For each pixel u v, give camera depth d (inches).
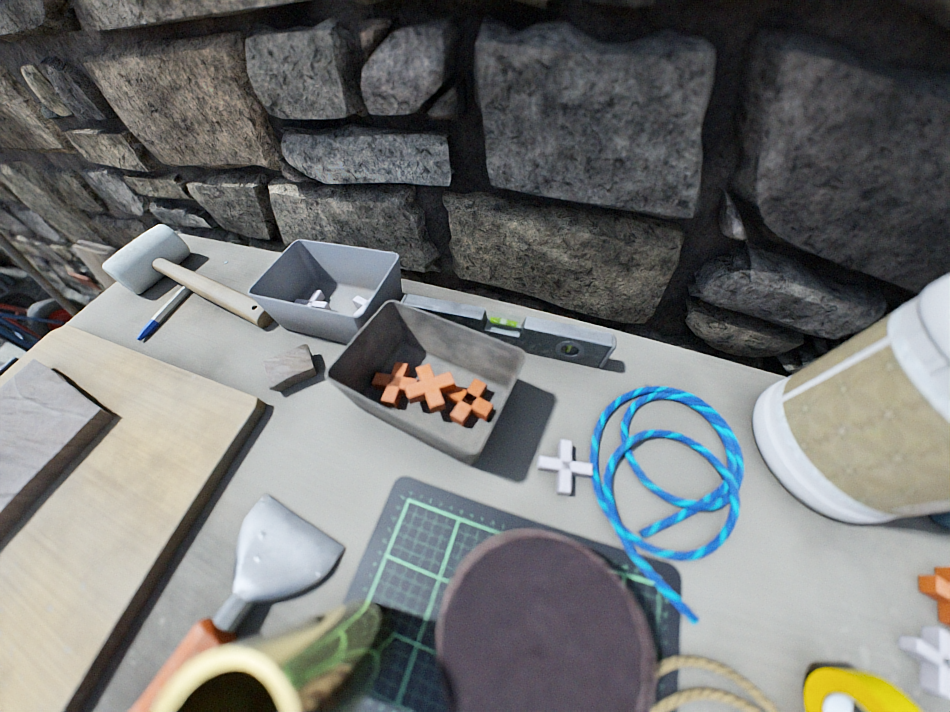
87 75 16.55
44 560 8.73
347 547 9.80
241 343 14.80
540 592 6.80
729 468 10.54
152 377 12.95
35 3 12.49
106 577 8.54
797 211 10.72
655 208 12.59
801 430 9.24
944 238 9.12
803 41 7.56
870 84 7.37
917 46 6.97
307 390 13.20
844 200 9.73
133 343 15.09
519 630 6.39
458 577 7.05
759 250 13.39
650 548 9.25
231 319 15.77
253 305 14.91
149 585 8.80
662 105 9.71
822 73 7.63
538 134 11.78
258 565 8.98
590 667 5.95
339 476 11.13
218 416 11.79
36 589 8.23
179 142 18.19
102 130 19.89
